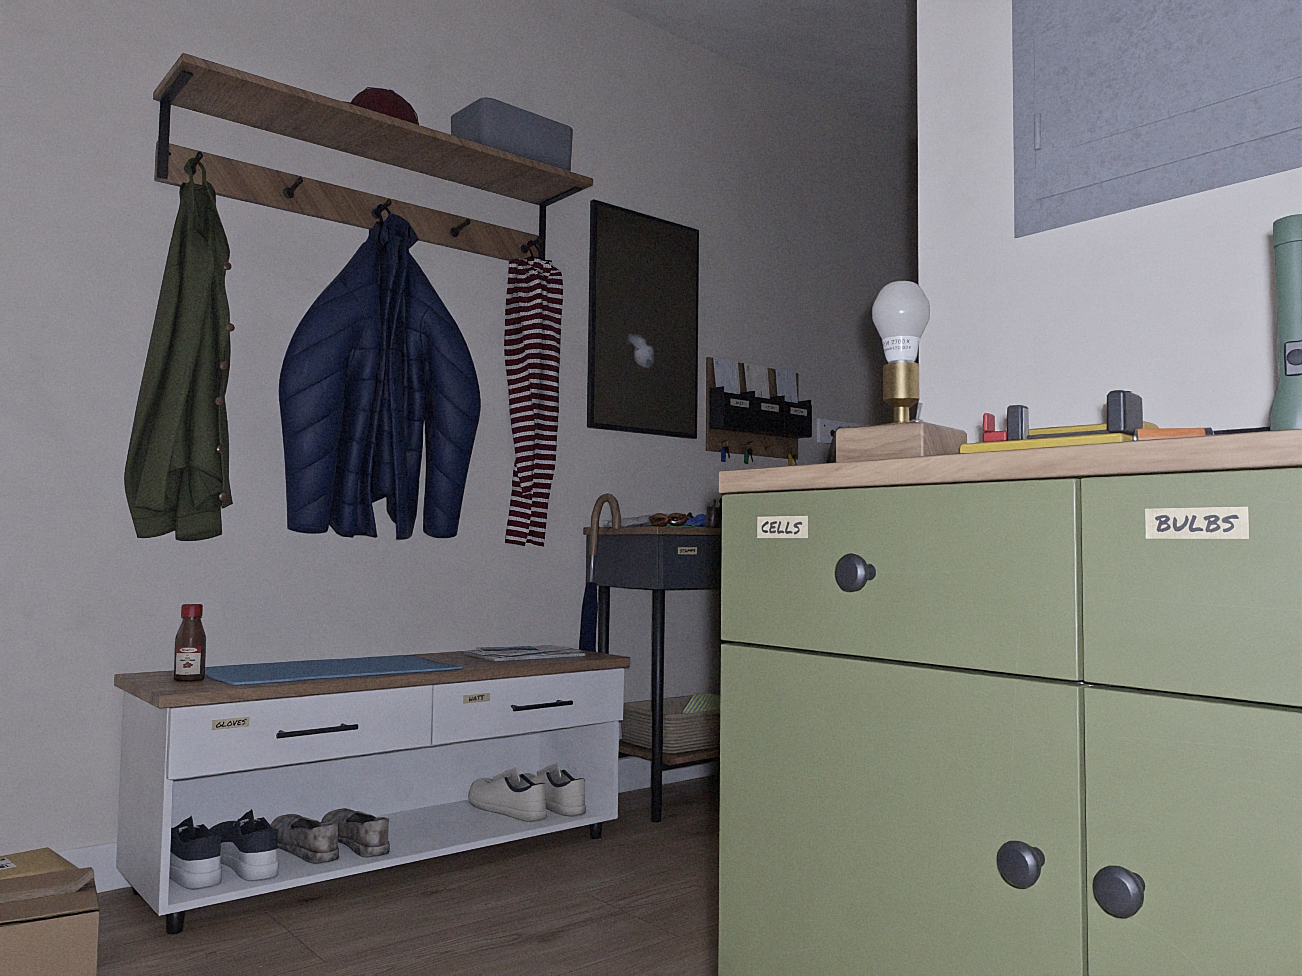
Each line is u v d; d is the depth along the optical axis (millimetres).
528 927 1936
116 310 2175
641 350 3109
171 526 2199
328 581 2456
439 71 2713
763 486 907
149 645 2190
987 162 1151
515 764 2742
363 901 2066
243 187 2344
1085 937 657
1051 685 678
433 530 2548
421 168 2629
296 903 2050
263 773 2305
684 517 2803
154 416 2173
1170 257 987
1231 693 592
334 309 2327
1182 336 975
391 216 2437
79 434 2119
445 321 2491
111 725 2136
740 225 3450
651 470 3144
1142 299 1006
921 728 756
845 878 804
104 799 2121
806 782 840
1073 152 1065
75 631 2099
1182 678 614
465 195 2750
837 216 3795
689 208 3296
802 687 849
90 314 2142
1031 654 691
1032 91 1109
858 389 3834
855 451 997
